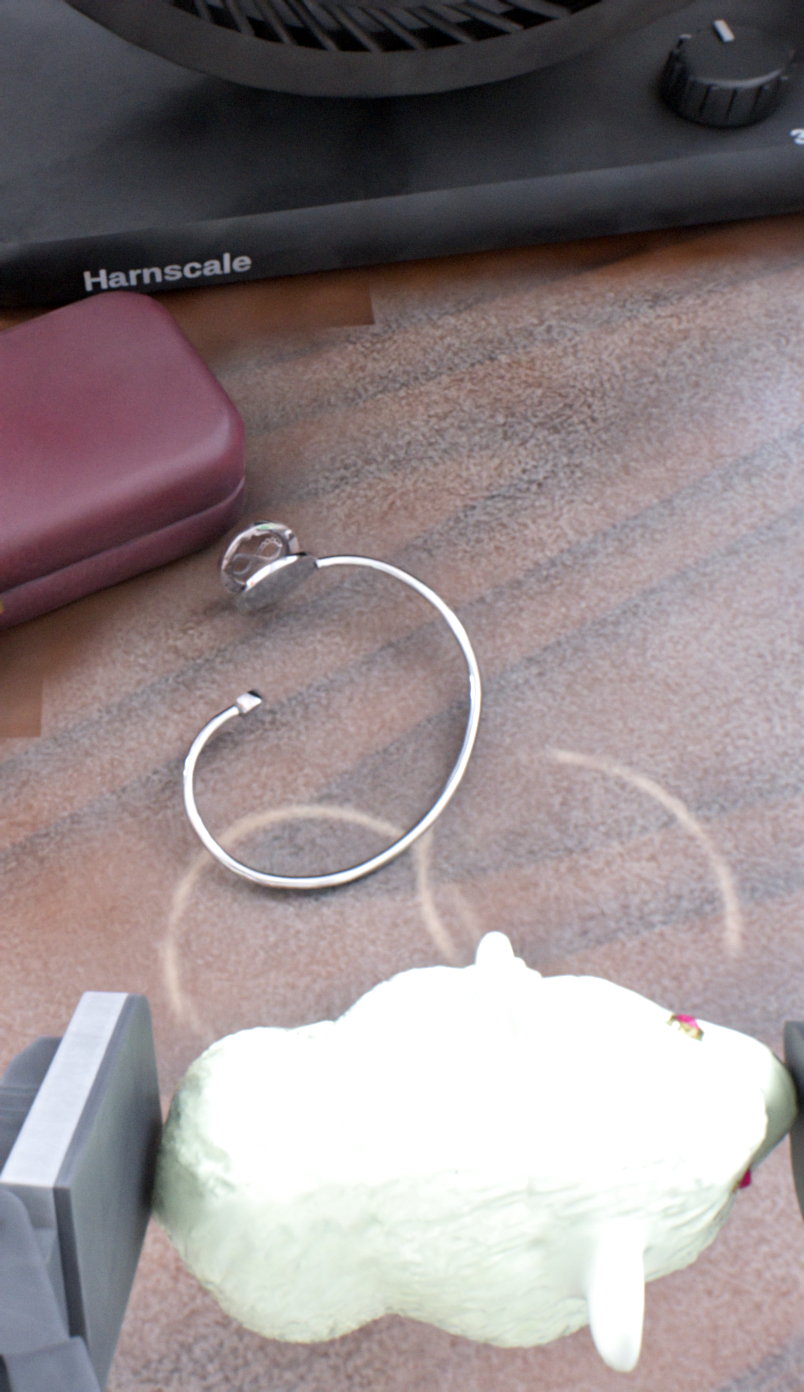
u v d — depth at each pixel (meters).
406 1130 0.113
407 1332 0.195
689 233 0.325
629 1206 0.107
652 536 0.273
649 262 0.321
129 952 0.237
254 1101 0.126
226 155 0.337
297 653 0.270
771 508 0.272
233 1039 0.141
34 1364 0.082
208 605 0.281
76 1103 0.121
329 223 0.321
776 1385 0.184
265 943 0.234
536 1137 0.109
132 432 0.270
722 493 0.276
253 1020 0.226
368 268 0.336
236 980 0.231
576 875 0.232
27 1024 0.232
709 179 0.310
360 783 0.250
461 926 0.230
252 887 0.241
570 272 0.323
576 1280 0.109
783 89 0.305
